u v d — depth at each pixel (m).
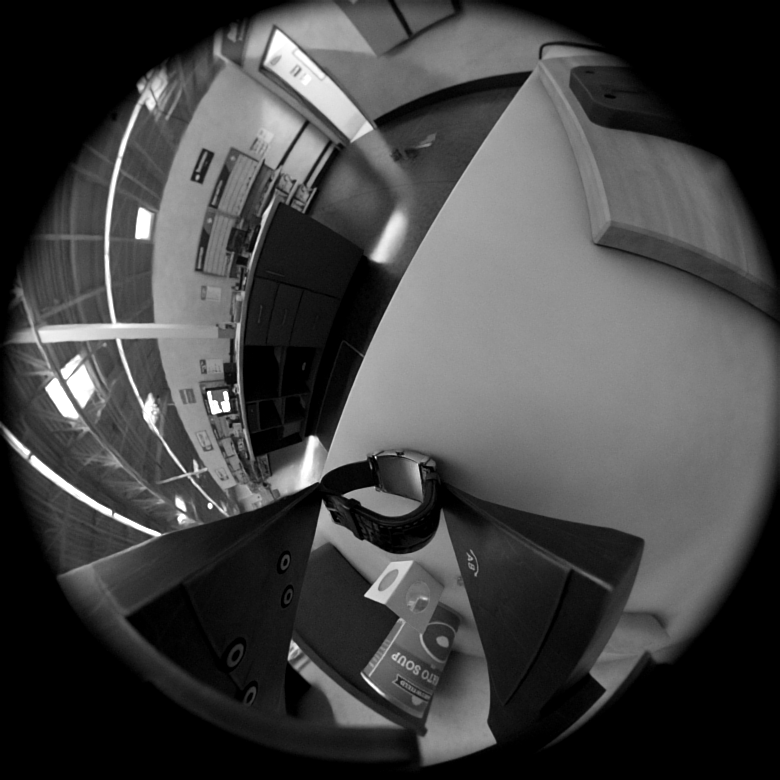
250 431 1.280
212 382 2.643
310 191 1.711
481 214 0.053
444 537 0.084
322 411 1.831
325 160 1.473
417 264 0.078
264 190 1.232
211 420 2.963
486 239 0.055
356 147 1.183
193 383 2.249
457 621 0.067
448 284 0.070
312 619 0.084
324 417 1.820
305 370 1.639
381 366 0.099
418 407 0.088
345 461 0.134
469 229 0.058
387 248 1.115
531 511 0.053
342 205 1.418
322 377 1.770
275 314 0.939
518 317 0.055
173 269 1.009
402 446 0.096
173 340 1.546
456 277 0.068
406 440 0.094
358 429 0.117
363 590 0.157
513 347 0.058
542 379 0.052
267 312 0.882
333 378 1.624
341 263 1.061
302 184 1.522
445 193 0.754
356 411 0.116
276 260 0.710
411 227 0.966
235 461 4.251
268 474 5.830
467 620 0.069
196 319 1.799
